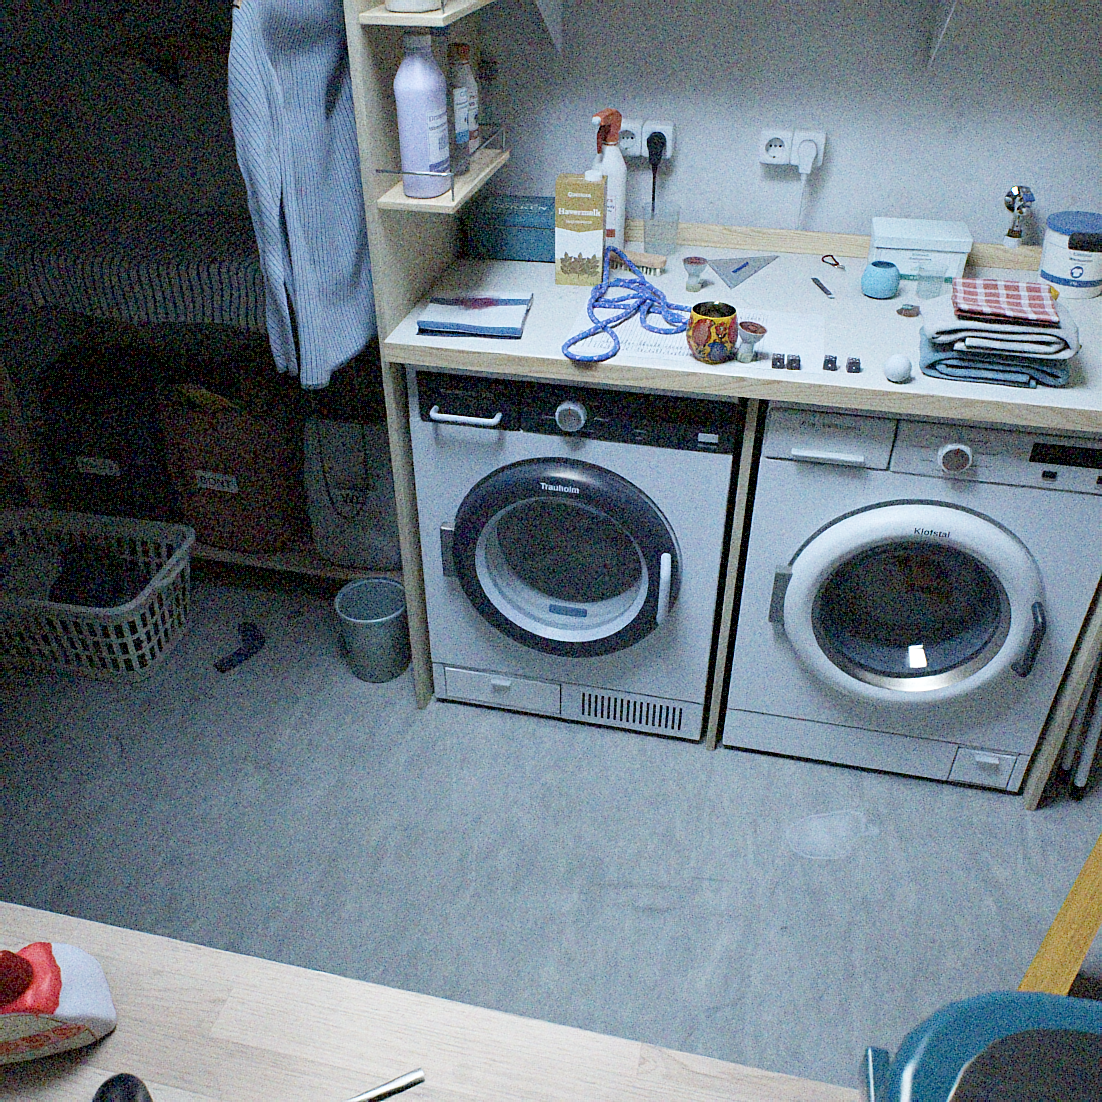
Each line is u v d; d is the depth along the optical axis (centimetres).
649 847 199.8
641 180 217.8
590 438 184.4
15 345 281.0
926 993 174.7
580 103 211.8
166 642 249.9
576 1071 73.2
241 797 210.4
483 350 174.1
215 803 209.2
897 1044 167.4
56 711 231.1
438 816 206.3
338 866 196.4
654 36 201.5
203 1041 75.0
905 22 190.6
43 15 198.0
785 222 215.9
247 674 241.0
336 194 174.1
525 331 180.2
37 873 195.3
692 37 200.1
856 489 177.8
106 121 237.8
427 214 190.6
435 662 225.6
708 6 196.5
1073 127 194.0
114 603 232.7
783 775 214.9
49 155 246.1
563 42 205.9
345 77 171.0
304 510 261.2
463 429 189.2
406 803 209.0
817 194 211.3
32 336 277.9
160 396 237.0
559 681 220.4
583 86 209.8
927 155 202.5
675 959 180.1
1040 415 158.1
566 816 206.2
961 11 187.6
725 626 200.6
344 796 210.6
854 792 211.0
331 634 252.8
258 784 213.3
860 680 196.1
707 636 203.6
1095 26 184.3
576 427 180.5
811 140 202.1
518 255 208.2
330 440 229.7
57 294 219.5
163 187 244.0
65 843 201.0
